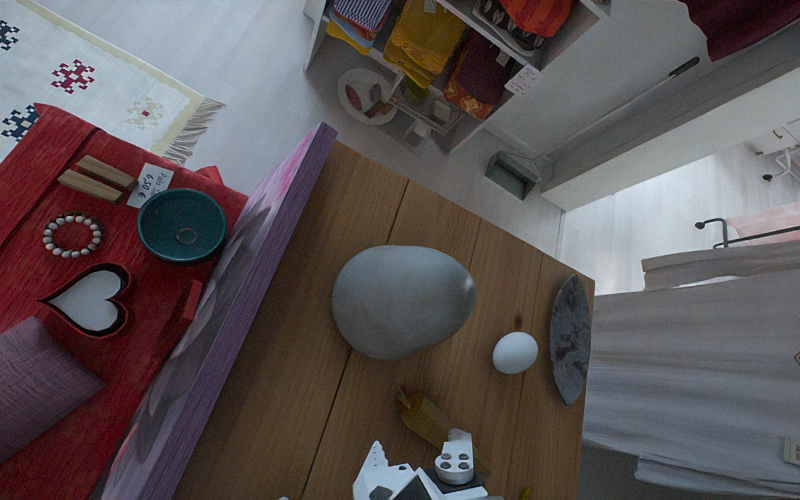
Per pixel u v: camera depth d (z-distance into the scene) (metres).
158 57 1.356
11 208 0.395
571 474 0.421
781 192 3.586
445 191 1.794
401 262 0.276
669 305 1.079
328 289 0.349
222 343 0.260
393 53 1.351
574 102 1.721
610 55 1.479
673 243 2.565
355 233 0.375
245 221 0.420
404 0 1.459
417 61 1.361
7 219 0.392
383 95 1.748
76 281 0.389
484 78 1.398
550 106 1.780
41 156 0.415
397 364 0.362
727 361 0.882
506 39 1.243
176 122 1.326
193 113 1.360
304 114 1.561
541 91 1.718
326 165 0.379
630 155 1.636
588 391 1.196
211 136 1.372
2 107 1.121
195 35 1.436
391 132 1.737
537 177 1.984
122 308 0.417
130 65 1.304
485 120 1.572
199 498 0.271
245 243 0.347
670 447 0.919
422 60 1.348
